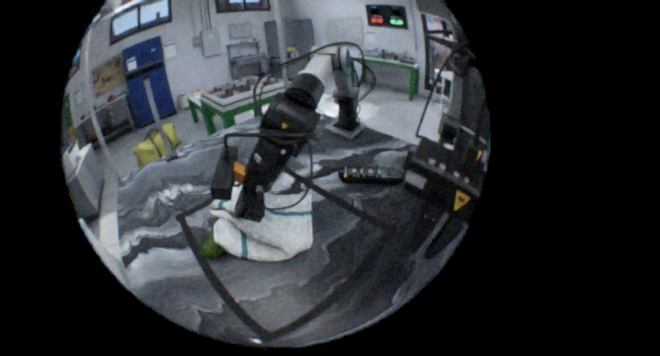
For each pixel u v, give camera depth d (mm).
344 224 345
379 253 255
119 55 2631
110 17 1895
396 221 309
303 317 167
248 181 287
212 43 3986
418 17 2261
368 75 4171
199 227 375
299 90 272
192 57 3921
